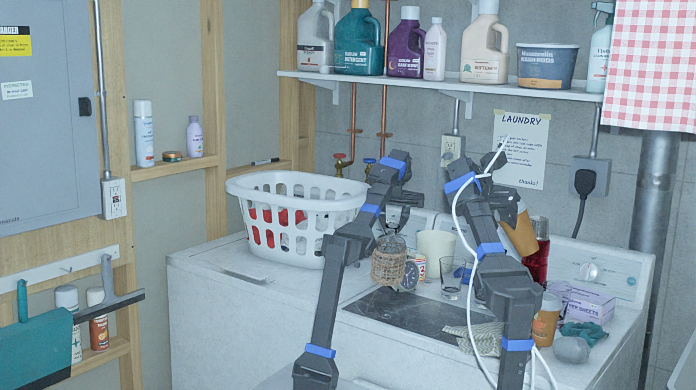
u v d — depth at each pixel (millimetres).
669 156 1919
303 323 1901
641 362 2077
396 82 2208
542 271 1855
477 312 1824
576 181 2102
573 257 1982
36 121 1666
